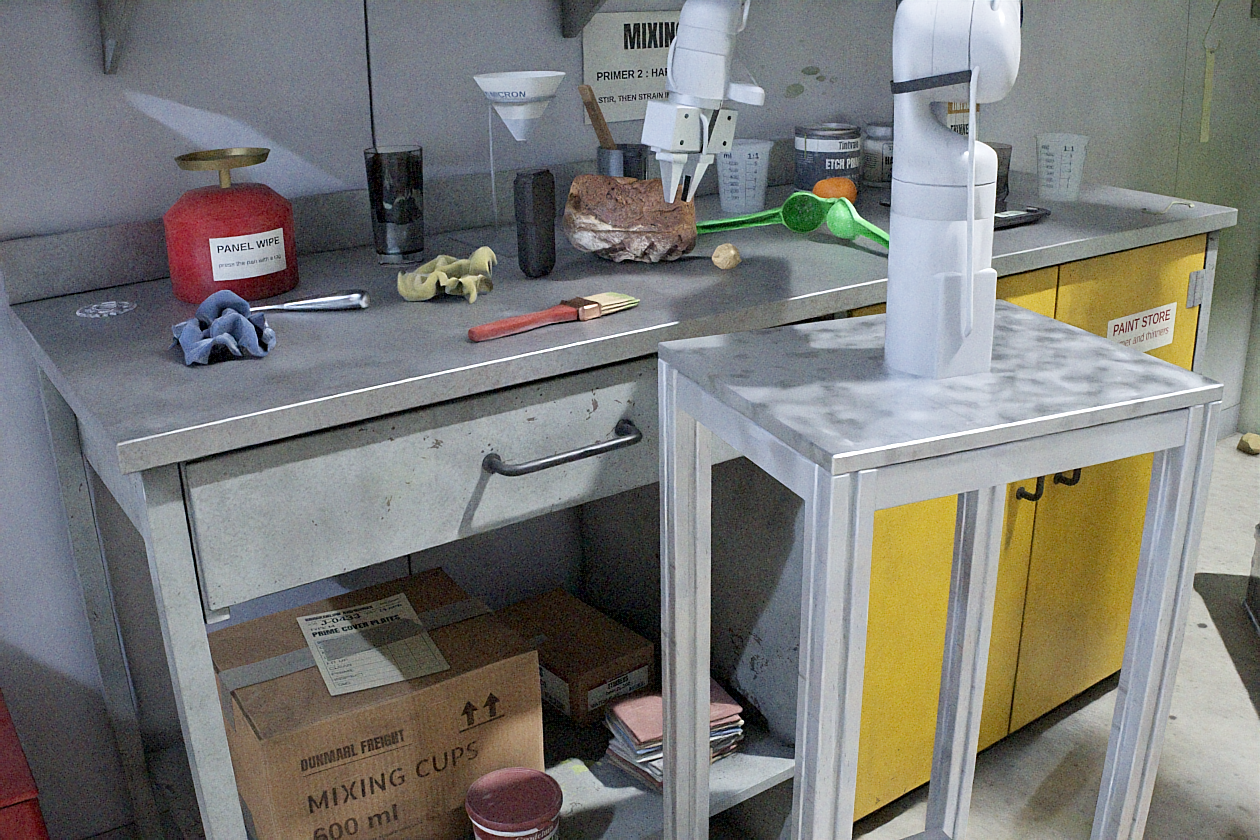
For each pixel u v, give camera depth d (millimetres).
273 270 1425
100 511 1595
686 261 1568
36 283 1449
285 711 1387
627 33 1880
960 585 1437
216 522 1066
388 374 1140
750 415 1030
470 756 1501
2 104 1382
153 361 1197
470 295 1385
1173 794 1903
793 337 1208
